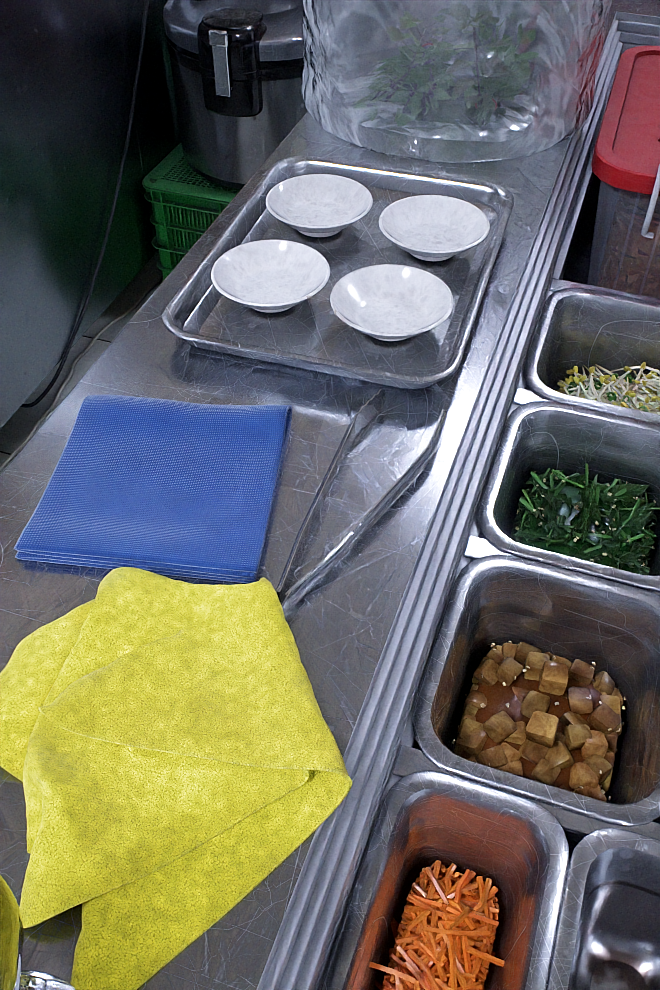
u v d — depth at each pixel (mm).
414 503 588
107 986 388
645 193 885
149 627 505
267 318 725
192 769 451
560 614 652
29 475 606
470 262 781
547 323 838
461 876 557
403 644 540
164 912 410
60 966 397
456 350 659
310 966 429
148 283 2259
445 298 700
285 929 418
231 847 432
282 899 418
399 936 531
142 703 467
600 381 865
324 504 588
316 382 672
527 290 792
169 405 635
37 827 434
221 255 759
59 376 2011
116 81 1802
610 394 854
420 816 543
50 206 1698
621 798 592
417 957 517
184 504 578
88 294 1887
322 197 830
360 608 531
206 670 483
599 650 660
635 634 637
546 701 621
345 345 701
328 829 451
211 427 623
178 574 546
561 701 634
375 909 494
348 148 928
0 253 1591
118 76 1804
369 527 566
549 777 594
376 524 576
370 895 486
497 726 609
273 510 584
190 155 1960
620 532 717
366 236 810
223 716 464
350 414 647
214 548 549
